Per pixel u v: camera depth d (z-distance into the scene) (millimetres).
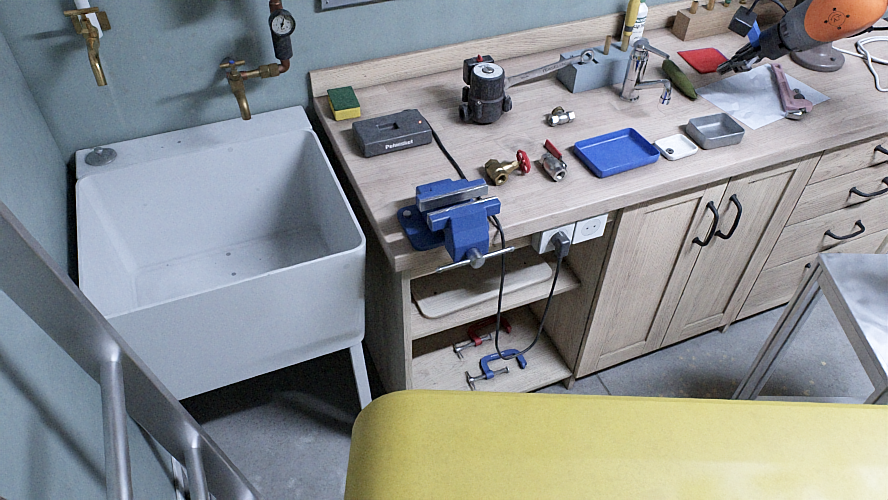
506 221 1396
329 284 1401
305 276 1353
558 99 1735
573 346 2003
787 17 1501
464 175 1504
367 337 2171
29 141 1337
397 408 589
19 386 931
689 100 1739
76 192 1476
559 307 2023
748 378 1877
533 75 1727
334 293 1429
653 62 1878
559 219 1436
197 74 1582
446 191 1269
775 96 1757
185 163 1592
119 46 1471
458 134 1618
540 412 587
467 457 554
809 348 2262
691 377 2173
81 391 1213
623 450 563
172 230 1695
